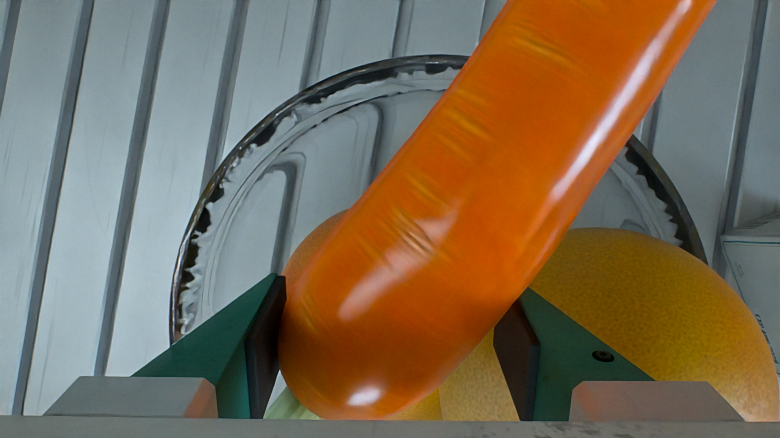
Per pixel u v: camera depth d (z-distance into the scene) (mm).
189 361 91
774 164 318
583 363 92
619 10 90
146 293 351
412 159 103
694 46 323
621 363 92
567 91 92
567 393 86
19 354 358
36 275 361
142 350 350
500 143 95
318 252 114
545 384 98
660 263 171
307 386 109
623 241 181
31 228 359
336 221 253
